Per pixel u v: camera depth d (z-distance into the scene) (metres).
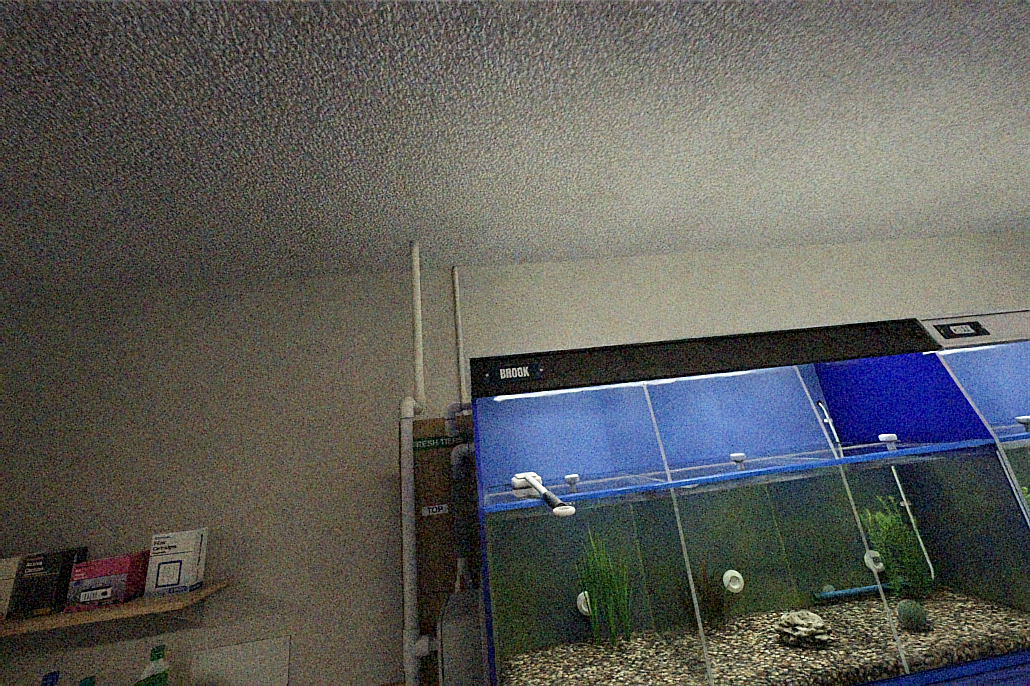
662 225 1.507
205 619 1.221
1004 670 0.574
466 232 1.395
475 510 1.016
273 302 1.540
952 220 1.761
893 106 1.038
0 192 0.973
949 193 1.522
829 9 0.766
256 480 1.349
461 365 1.508
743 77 0.896
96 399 1.381
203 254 1.339
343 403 1.450
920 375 0.795
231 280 1.536
